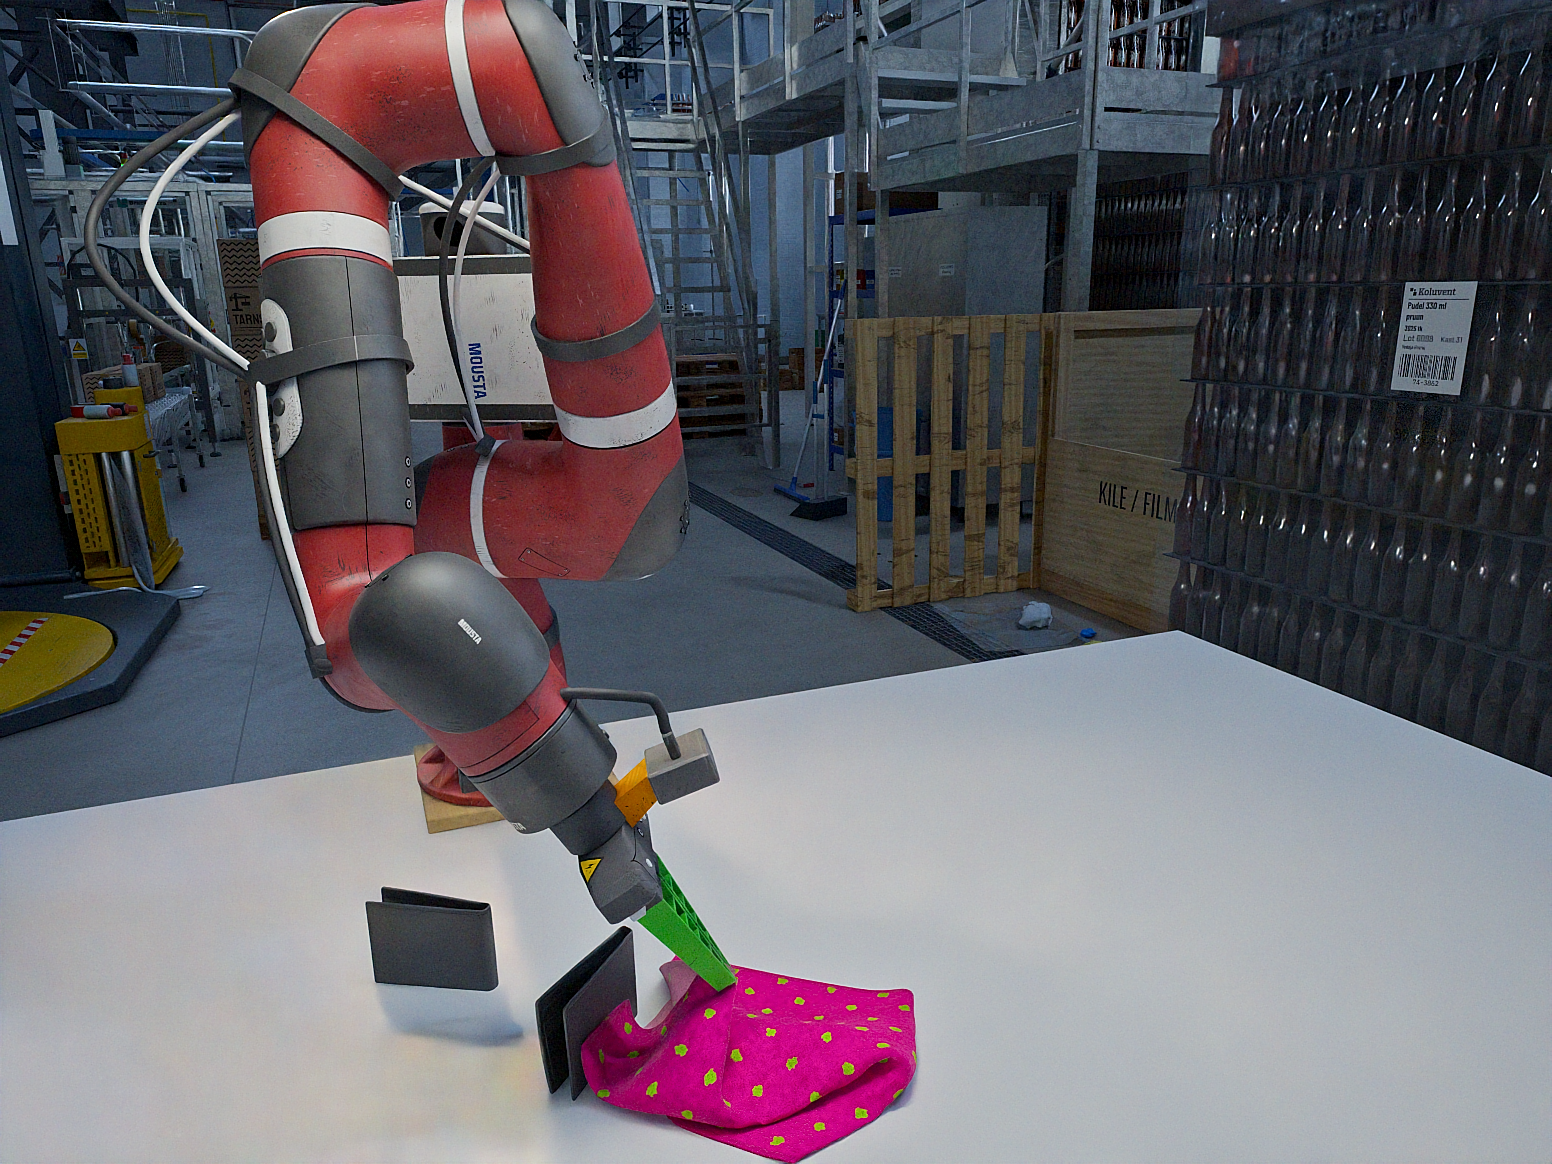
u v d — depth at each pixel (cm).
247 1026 81.7
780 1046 74.4
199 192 962.5
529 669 63.0
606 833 67.5
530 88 72.9
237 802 118.1
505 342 106.0
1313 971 86.0
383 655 60.6
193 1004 84.4
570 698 65.3
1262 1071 75.3
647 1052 76.2
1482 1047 77.2
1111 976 85.9
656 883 66.6
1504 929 91.1
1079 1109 72.1
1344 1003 82.2
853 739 131.8
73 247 876.7
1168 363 471.1
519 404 107.6
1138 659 158.0
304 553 72.4
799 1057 73.6
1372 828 108.3
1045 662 157.4
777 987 84.9
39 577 482.0
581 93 75.3
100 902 98.9
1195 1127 70.4
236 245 557.9
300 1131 71.4
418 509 100.7
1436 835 106.7
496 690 61.5
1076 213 454.0
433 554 62.7
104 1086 75.7
